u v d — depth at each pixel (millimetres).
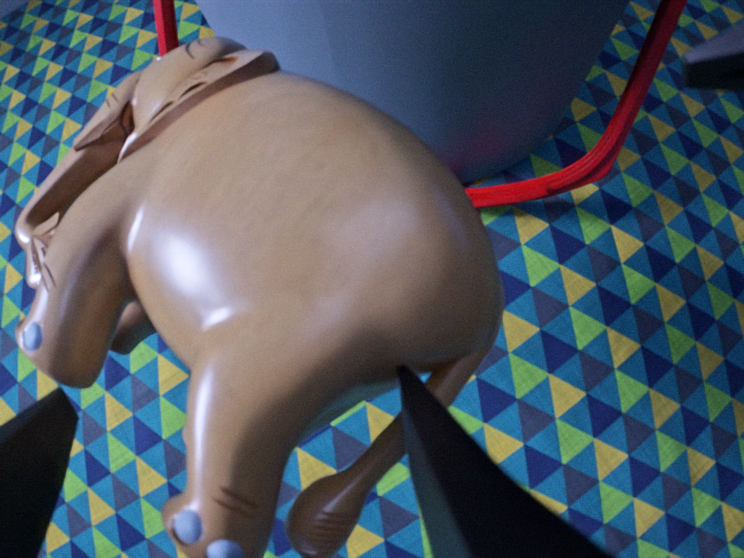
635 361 268
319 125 95
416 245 87
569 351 273
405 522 251
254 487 78
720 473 241
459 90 198
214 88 108
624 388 264
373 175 90
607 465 251
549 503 248
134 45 372
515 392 269
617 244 290
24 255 317
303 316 83
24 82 376
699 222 290
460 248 90
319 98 101
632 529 238
